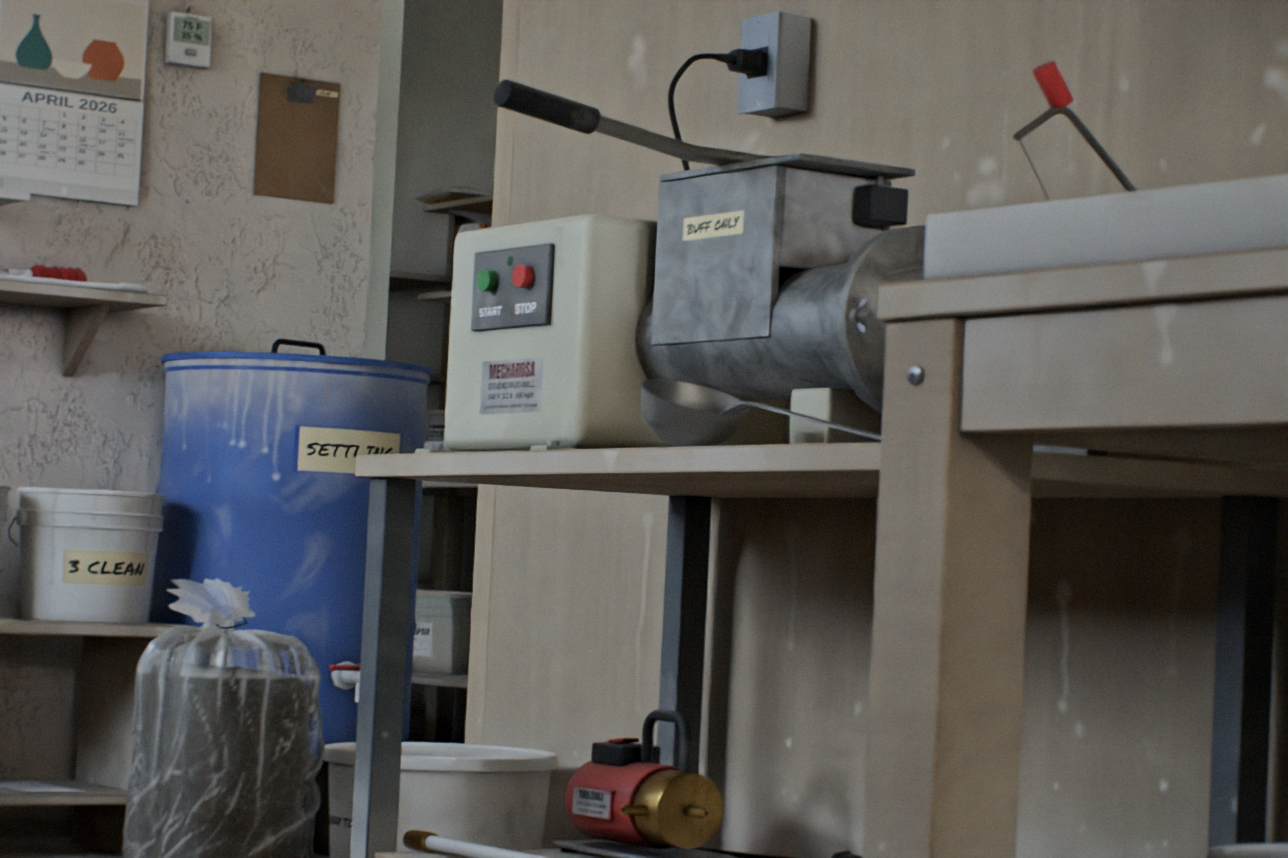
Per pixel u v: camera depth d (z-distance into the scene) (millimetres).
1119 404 1993
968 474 2135
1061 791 2867
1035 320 2069
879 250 2679
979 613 2139
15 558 5208
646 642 3472
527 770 3401
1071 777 2857
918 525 2148
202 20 5398
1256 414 1888
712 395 2770
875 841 2163
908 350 2172
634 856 3054
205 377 5059
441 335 8890
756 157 2906
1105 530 2842
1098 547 2848
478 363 3118
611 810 3105
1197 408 1932
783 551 3264
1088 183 2896
